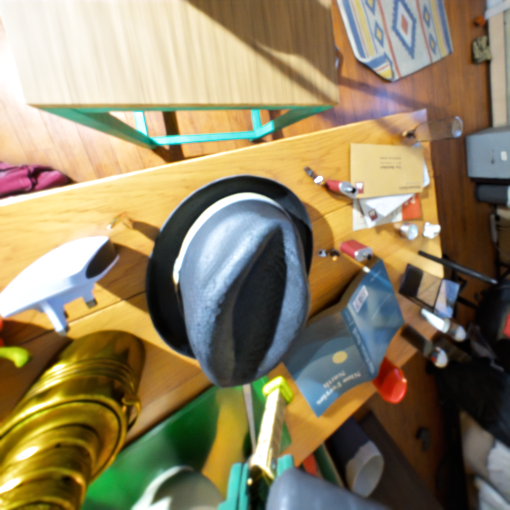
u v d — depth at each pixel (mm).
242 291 204
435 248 531
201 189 265
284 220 224
